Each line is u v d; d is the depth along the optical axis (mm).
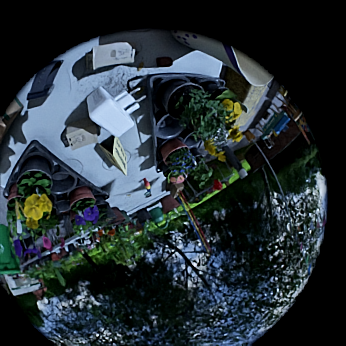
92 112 92
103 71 80
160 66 98
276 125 970
